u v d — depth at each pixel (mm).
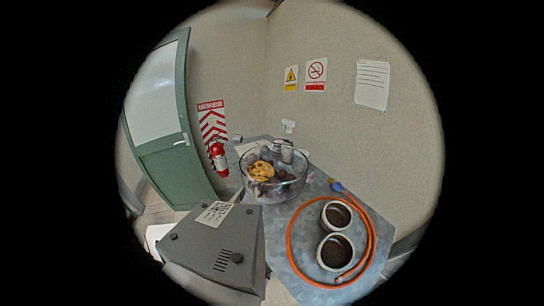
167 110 421
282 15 308
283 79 630
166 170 606
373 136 277
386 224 207
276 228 275
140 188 697
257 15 370
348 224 220
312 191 424
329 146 483
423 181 99
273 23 425
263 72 841
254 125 1128
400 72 94
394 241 152
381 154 260
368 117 275
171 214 760
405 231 120
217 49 481
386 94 178
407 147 160
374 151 285
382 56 117
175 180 700
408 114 131
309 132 581
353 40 162
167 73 273
